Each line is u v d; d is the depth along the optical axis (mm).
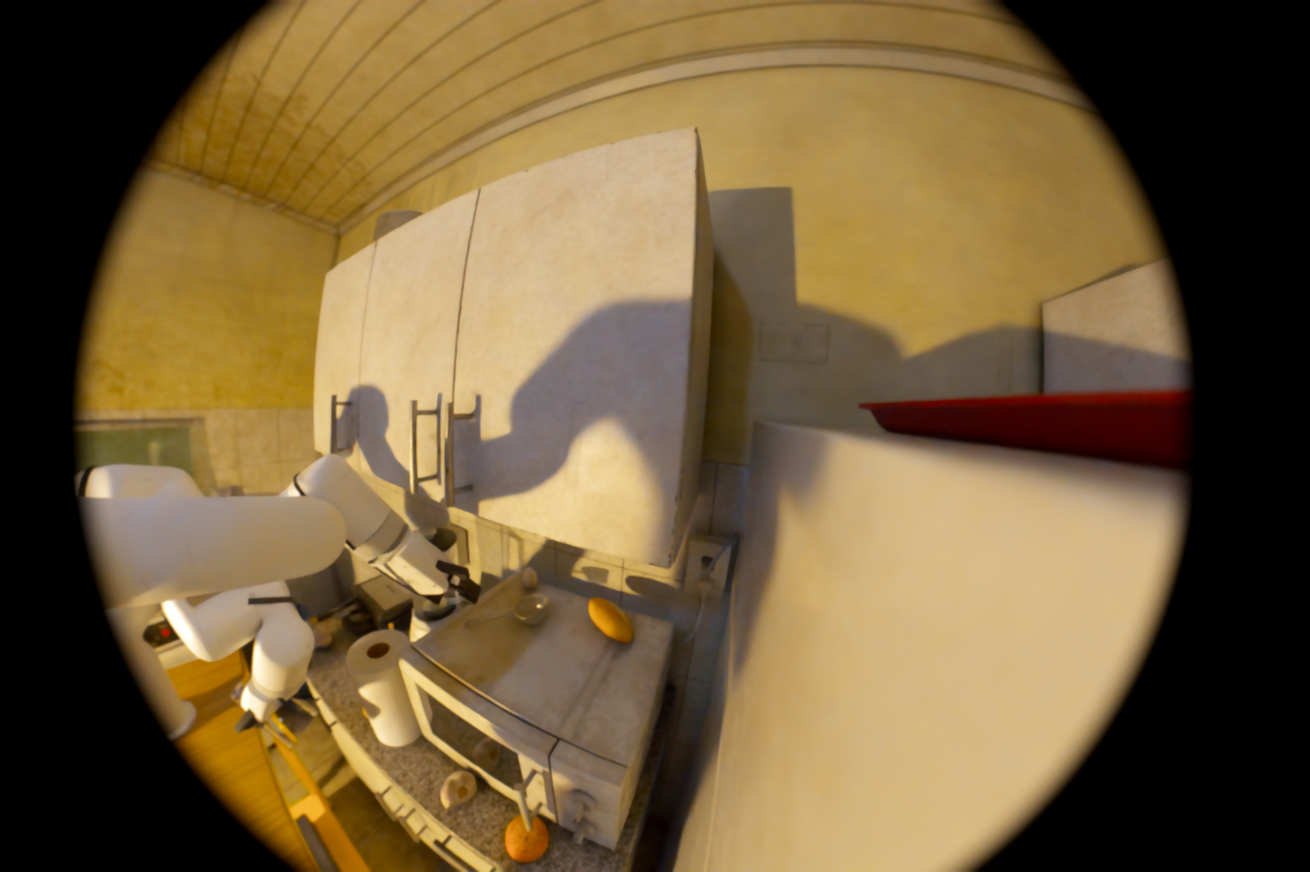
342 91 453
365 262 503
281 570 148
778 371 535
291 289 1012
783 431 244
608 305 310
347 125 577
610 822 245
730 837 109
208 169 466
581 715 335
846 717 63
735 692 254
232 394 822
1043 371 343
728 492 576
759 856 68
